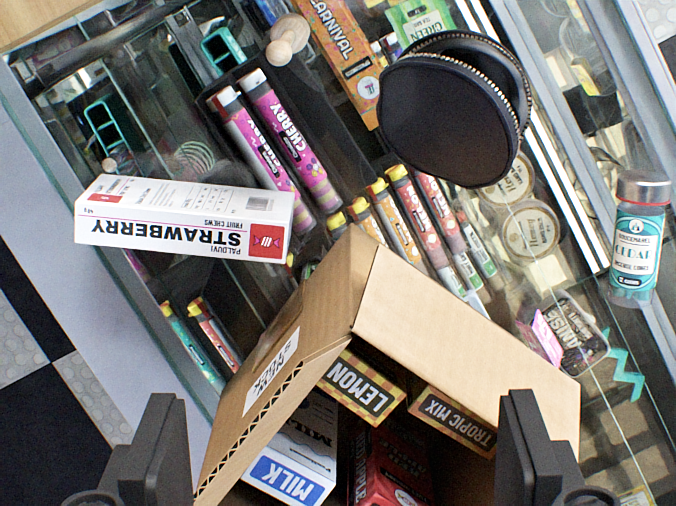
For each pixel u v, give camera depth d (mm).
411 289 495
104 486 200
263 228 542
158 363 634
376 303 471
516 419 210
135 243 546
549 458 192
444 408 539
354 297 490
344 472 647
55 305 622
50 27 557
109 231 544
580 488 186
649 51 568
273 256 547
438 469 617
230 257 548
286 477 528
